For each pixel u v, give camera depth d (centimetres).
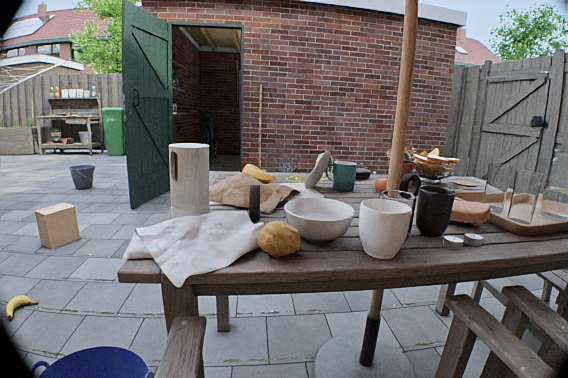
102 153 612.0
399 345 122.8
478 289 146.6
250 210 63.2
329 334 129.2
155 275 43.1
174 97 426.9
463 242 59.5
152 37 279.4
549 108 246.8
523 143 279.6
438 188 64.5
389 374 99.8
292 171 372.0
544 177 254.4
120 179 391.6
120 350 83.6
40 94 579.3
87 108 603.8
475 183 118.9
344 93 357.1
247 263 47.5
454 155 394.3
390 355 109.7
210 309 141.9
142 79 272.2
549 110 246.9
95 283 153.2
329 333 129.8
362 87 358.2
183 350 39.1
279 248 47.8
